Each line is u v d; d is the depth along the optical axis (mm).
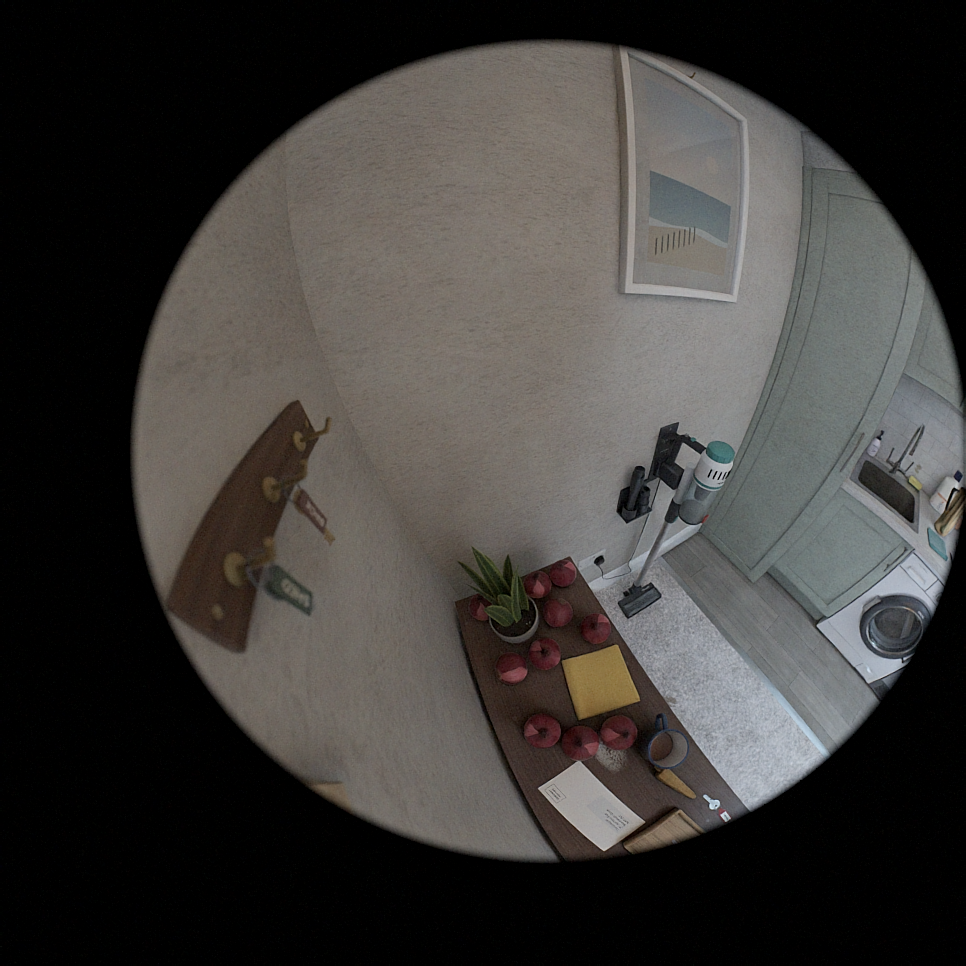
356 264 281
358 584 260
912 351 489
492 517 696
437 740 219
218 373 111
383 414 425
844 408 706
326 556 217
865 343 552
